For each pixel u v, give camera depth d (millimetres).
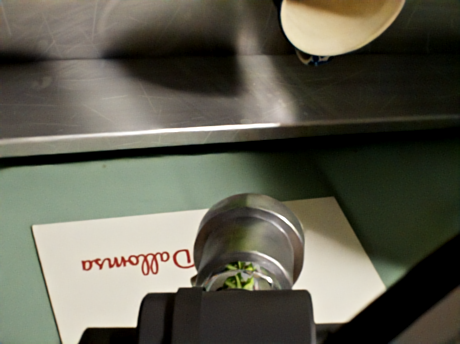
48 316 458
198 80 588
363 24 537
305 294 200
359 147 635
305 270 527
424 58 686
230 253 302
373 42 664
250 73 609
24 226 500
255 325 190
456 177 638
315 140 628
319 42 531
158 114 551
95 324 460
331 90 618
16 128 509
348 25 541
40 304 462
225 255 302
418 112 626
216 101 575
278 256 307
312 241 548
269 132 575
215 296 201
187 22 586
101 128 527
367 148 636
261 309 194
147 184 552
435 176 632
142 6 562
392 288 65
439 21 672
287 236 328
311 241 547
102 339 221
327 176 601
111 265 493
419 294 63
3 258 479
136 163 564
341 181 601
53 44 559
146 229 520
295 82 614
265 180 582
